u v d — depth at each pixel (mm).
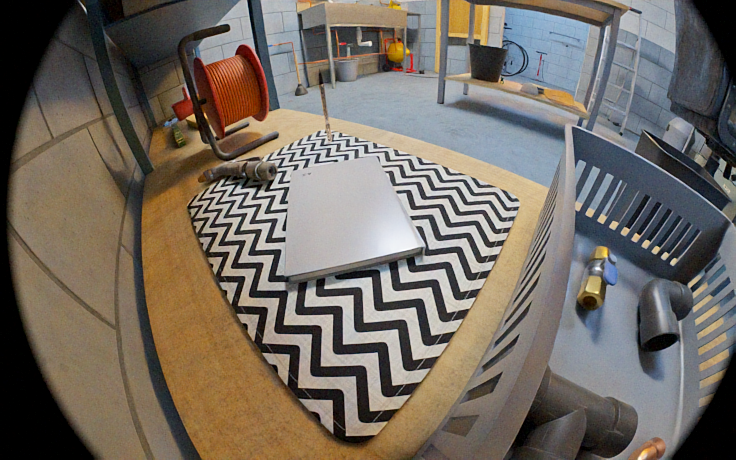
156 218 321
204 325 183
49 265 64
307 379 152
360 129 547
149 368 151
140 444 59
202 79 381
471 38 1405
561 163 201
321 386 149
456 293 210
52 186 91
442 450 68
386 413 133
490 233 267
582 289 176
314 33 1968
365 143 470
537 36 3115
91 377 60
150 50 626
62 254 90
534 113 1449
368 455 110
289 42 1777
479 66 1252
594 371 126
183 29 600
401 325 189
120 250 241
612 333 147
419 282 222
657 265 178
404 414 135
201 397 127
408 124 1137
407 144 470
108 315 133
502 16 1932
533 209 304
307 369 159
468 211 299
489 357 128
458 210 301
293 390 144
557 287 65
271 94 748
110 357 99
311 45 2027
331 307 204
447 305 201
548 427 85
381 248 238
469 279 221
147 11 270
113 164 332
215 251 256
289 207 294
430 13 2448
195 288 216
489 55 1160
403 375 156
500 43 2199
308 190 322
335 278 229
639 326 140
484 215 292
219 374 148
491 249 248
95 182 218
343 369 160
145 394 114
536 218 289
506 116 1313
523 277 179
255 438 111
